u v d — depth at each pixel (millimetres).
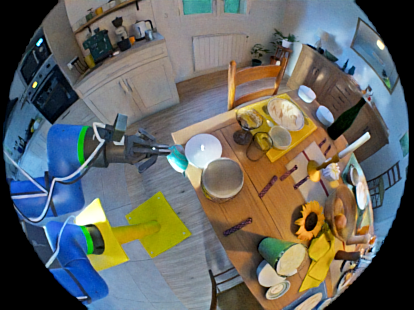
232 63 388
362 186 267
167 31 1116
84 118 929
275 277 172
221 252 783
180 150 360
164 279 616
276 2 946
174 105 1596
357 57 470
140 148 279
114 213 930
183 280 626
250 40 1640
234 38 1445
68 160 153
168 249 796
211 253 782
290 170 382
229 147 443
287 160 406
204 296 515
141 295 436
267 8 1078
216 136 467
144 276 606
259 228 302
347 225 193
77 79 680
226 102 1592
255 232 297
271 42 1703
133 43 817
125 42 690
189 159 379
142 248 778
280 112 508
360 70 536
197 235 871
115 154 229
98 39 560
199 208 992
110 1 363
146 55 854
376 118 411
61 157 138
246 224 307
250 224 312
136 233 544
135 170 1172
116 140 206
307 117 485
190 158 380
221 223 320
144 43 769
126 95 1064
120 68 783
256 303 236
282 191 353
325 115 459
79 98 727
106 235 290
